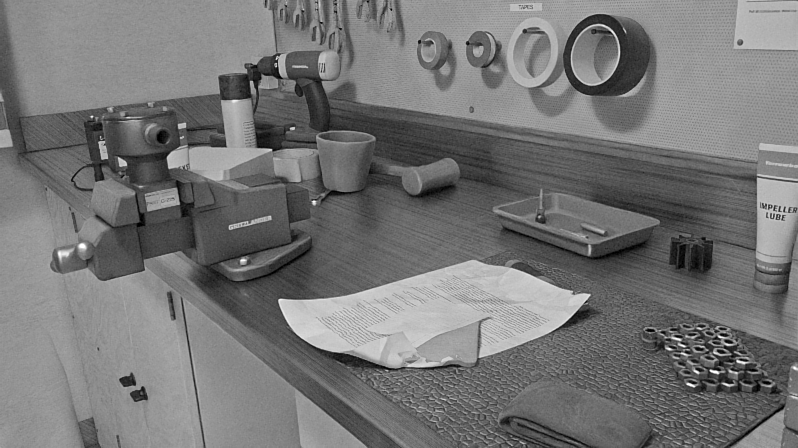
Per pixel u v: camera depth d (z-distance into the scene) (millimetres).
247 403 1295
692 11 917
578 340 705
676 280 843
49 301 1966
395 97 1476
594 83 998
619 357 669
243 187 938
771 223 778
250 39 1997
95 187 888
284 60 1483
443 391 626
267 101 1961
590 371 647
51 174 1570
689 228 993
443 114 1383
